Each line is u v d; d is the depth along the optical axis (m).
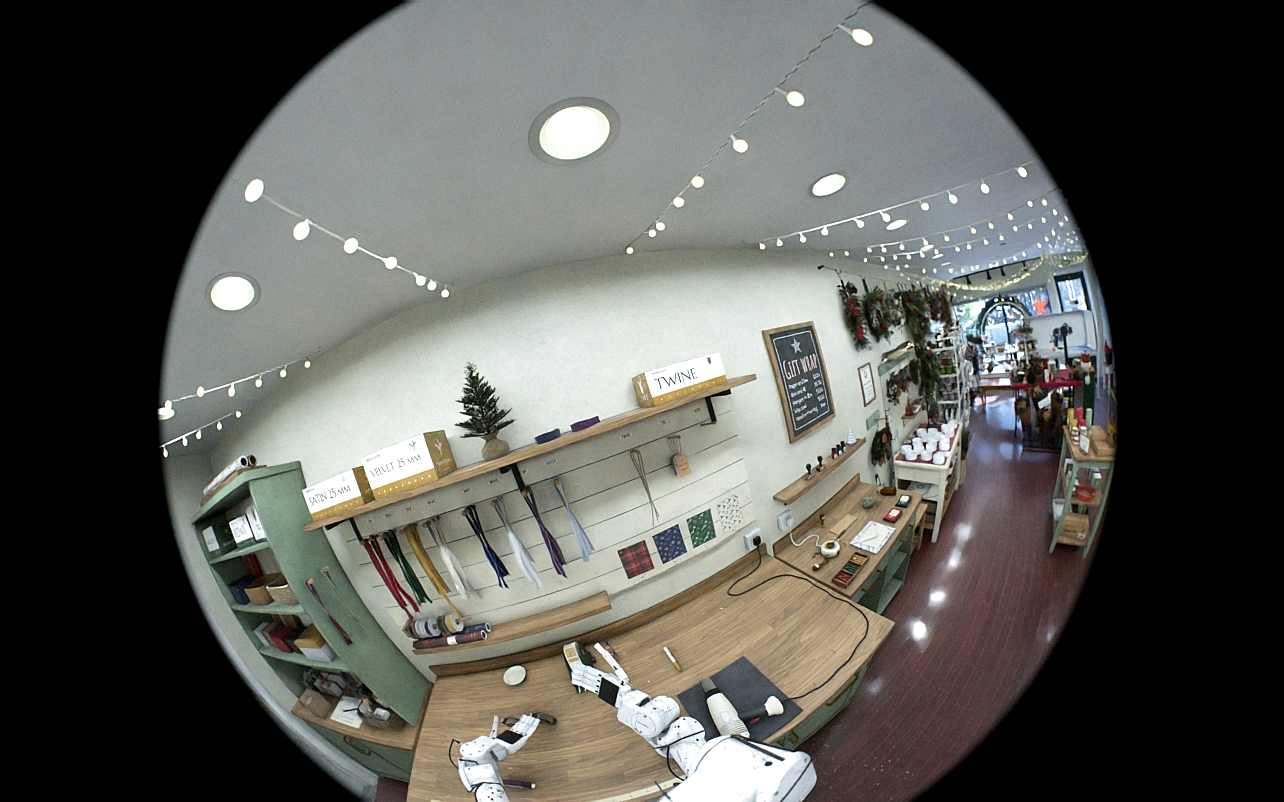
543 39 0.107
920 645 0.607
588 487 0.898
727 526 1.072
